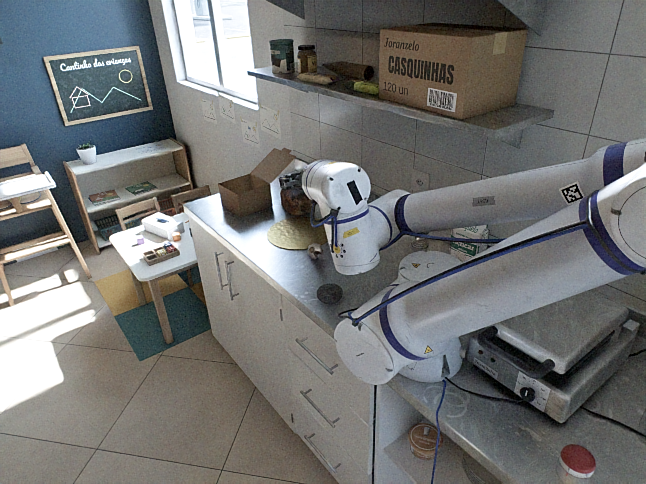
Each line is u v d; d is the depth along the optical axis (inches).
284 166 81.20
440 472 54.24
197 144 139.56
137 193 141.77
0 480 77.27
